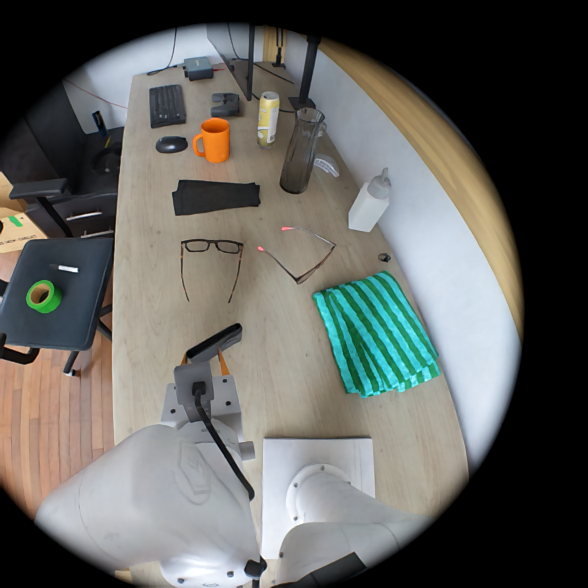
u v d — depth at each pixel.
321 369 0.508
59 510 0.132
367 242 0.627
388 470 0.433
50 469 1.053
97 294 0.894
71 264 0.936
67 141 0.971
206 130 0.697
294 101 0.870
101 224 1.171
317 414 0.475
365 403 0.481
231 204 0.663
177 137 0.736
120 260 0.607
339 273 0.592
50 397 1.181
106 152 1.099
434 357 0.479
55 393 1.189
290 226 0.645
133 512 0.113
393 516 0.215
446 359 0.527
